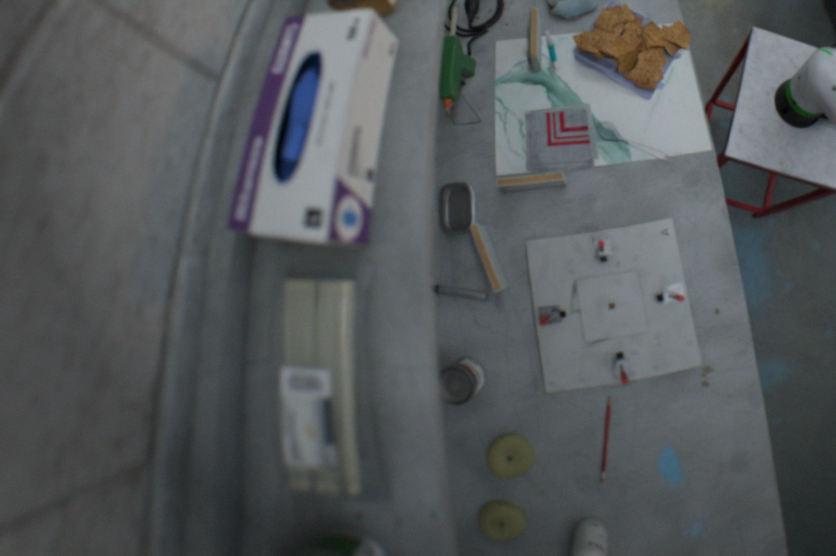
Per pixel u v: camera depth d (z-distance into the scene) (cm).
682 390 59.4
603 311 65.4
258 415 22.0
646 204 78.1
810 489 99.2
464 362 57.6
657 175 81.2
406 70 41.4
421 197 34.6
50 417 10.6
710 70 194.9
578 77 91.9
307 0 46.0
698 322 66.1
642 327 64.0
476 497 47.1
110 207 19.3
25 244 12.6
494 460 49.3
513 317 65.7
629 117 87.4
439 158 81.1
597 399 58.4
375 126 36.5
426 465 22.3
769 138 103.9
